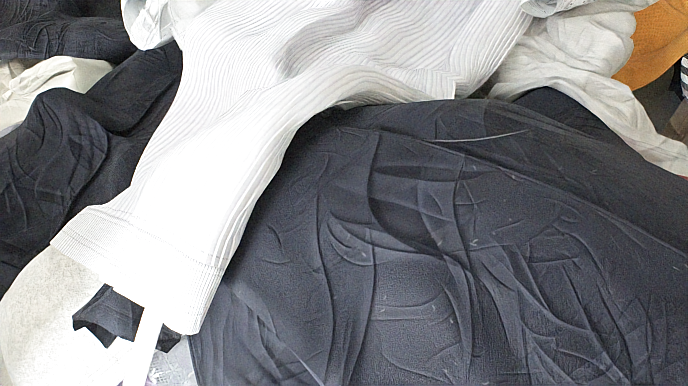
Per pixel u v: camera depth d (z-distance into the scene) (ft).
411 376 1.264
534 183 1.357
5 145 2.274
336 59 1.991
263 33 1.992
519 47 2.143
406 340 1.283
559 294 1.222
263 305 1.379
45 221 2.178
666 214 1.302
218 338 1.526
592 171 1.374
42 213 2.180
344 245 1.375
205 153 1.473
